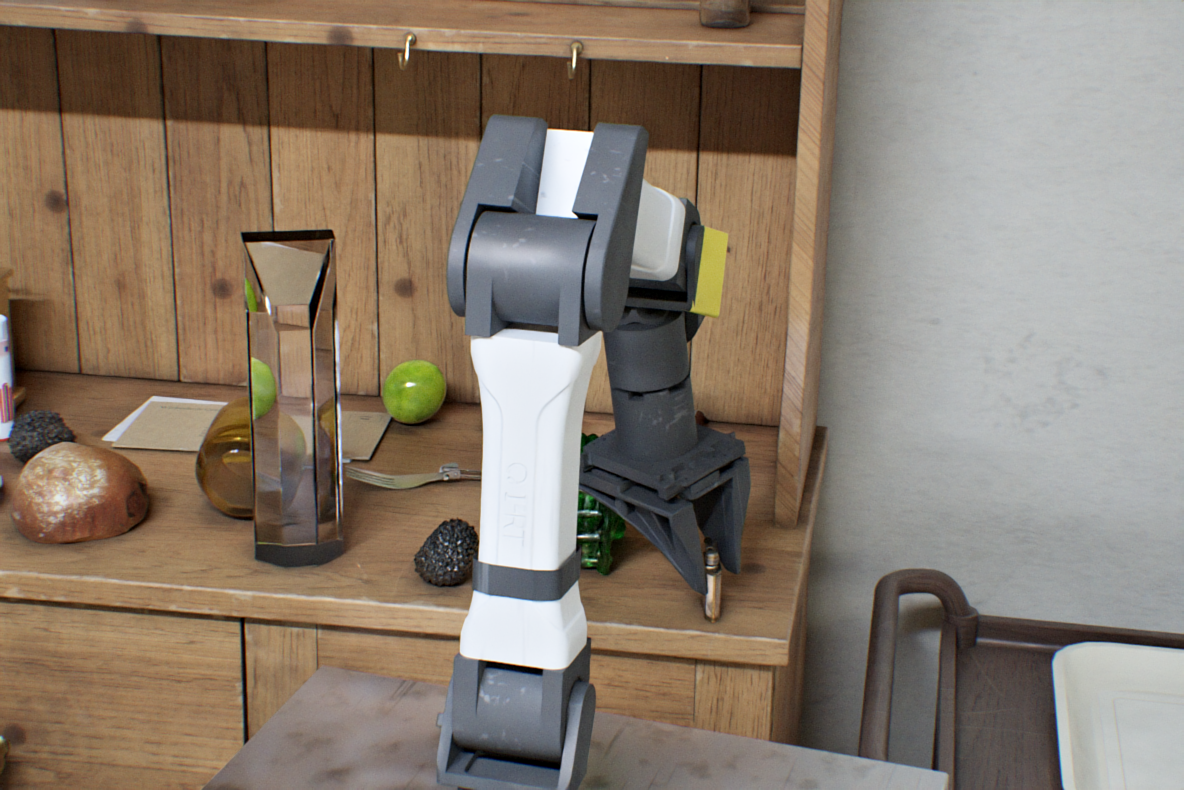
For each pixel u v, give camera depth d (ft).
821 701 6.597
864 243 6.083
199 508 5.553
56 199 6.336
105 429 6.086
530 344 3.855
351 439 6.007
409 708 4.874
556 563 3.966
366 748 4.699
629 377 4.770
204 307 6.373
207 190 6.245
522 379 3.875
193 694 5.246
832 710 6.601
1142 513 6.215
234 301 6.350
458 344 6.274
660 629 4.928
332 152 6.139
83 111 6.228
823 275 5.935
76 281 6.416
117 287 6.400
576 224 3.843
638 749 4.713
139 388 6.417
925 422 6.233
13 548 5.299
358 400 6.351
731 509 4.935
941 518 6.326
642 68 5.901
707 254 4.709
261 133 6.157
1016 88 5.865
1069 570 6.313
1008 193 5.965
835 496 6.359
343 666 5.149
